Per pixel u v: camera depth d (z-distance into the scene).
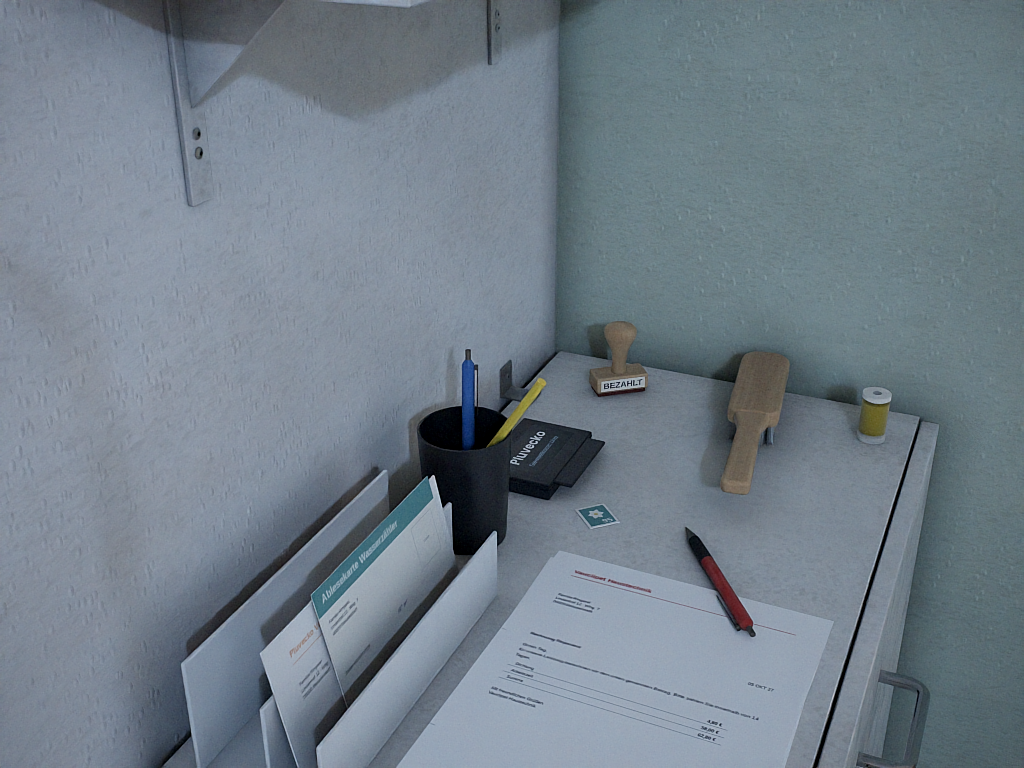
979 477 1.162
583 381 1.205
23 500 0.612
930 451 1.087
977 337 1.107
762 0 1.061
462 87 0.980
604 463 1.063
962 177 1.055
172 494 0.724
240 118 0.719
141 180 0.650
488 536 0.935
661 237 1.192
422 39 0.905
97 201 0.622
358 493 0.942
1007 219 1.054
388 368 0.950
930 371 1.138
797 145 1.101
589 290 1.249
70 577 0.655
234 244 0.736
